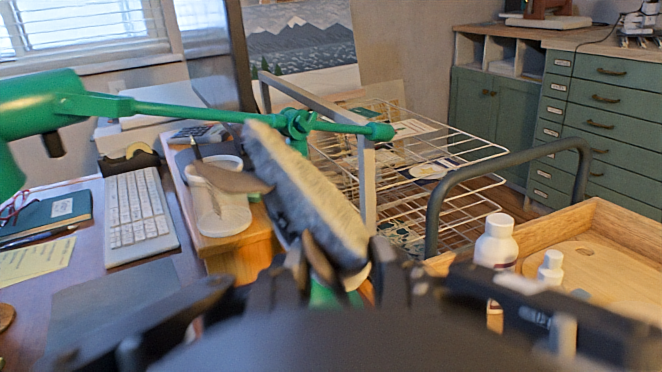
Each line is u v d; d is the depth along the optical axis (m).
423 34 2.429
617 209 0.637
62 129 1.860
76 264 0.753
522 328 0.103
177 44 1.922
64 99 0.284
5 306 0.652
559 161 1.902
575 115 1.773
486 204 2.291
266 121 0.437
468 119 2.543
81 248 0.801
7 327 0.615
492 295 0.111
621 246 0.642
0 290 0.700
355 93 1.849
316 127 0.490
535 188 2.066
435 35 2.464
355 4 2.194
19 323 0.623
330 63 1.822
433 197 0.538
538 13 2.053
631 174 1.616
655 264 0.598
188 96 1.341
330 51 1.812
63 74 0.294
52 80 0.288
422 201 2.376
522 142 2.211
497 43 2.326
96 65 1.821
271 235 0.635
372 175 0.658
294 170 0.167
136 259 0.747
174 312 0.109
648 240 0.604
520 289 0.108
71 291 0.677
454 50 2.560
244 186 0.170
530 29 2.101
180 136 1.010
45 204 0.952
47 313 0.639
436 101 2.651
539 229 0.627
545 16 2.164
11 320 0.624
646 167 1.558
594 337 0.086
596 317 0.090
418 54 2.466
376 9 2.253
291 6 1.714
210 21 0.628
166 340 0.106
